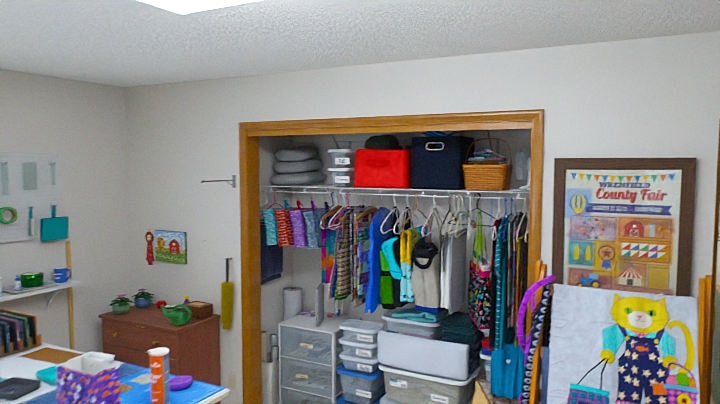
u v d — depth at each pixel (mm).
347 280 3509
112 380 1859
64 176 3700
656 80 2474
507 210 3550
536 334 2390
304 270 4325
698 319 2138
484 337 3675
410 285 3296
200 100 3757
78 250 3811
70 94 3718
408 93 3039
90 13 2094
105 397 1846
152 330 3542
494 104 2821
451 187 3321
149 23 2241
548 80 2690
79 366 1953
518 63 2752
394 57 2943
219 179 3722
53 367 2412
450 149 3308
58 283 3526
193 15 2120
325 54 2866
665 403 2154
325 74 3280
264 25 2270
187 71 3400
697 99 2405
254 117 3549
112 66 3230
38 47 2707
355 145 4041
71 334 3769
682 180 2421
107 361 2510
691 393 2107
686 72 2418
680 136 2444
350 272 3549
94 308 3939
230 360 3779
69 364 1908
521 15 2111
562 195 2662
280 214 3712
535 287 2379
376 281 3426
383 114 3118
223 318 3691
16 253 3434
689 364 2136
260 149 3958
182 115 3844
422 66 2991
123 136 4106
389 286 3402
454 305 3245
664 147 2476
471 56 2861
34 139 3510
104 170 3972
